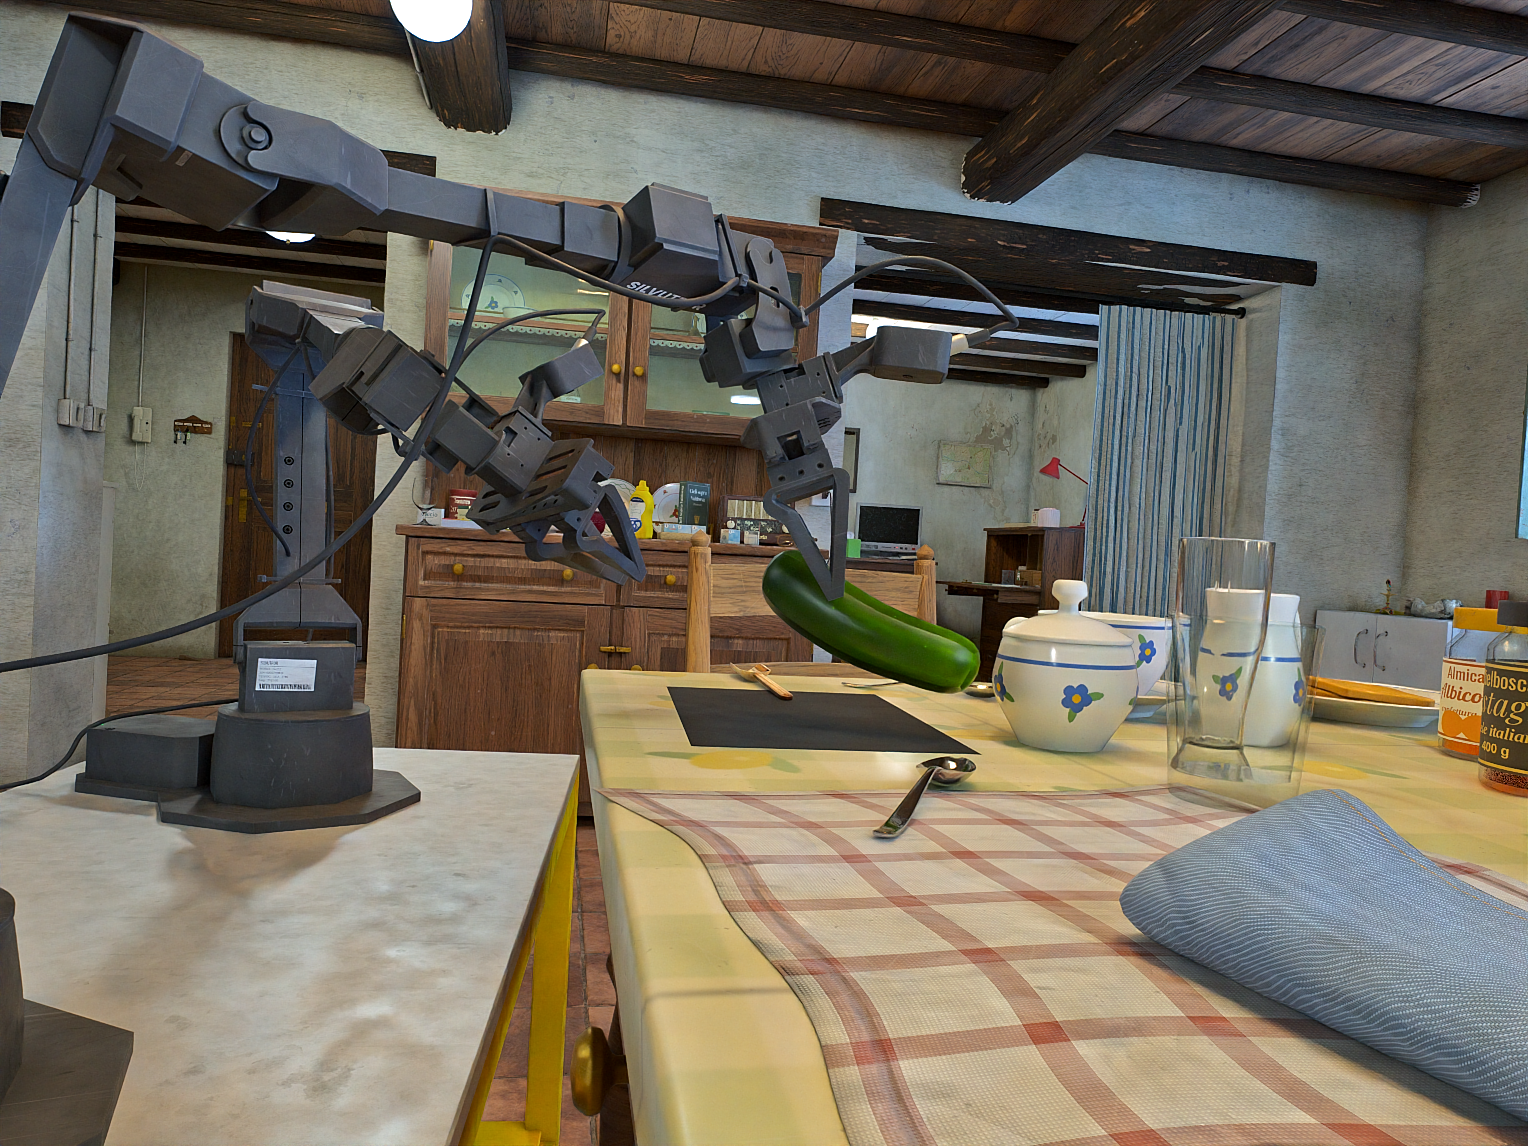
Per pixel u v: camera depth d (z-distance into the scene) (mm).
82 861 718
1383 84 3203
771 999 251
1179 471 4207
